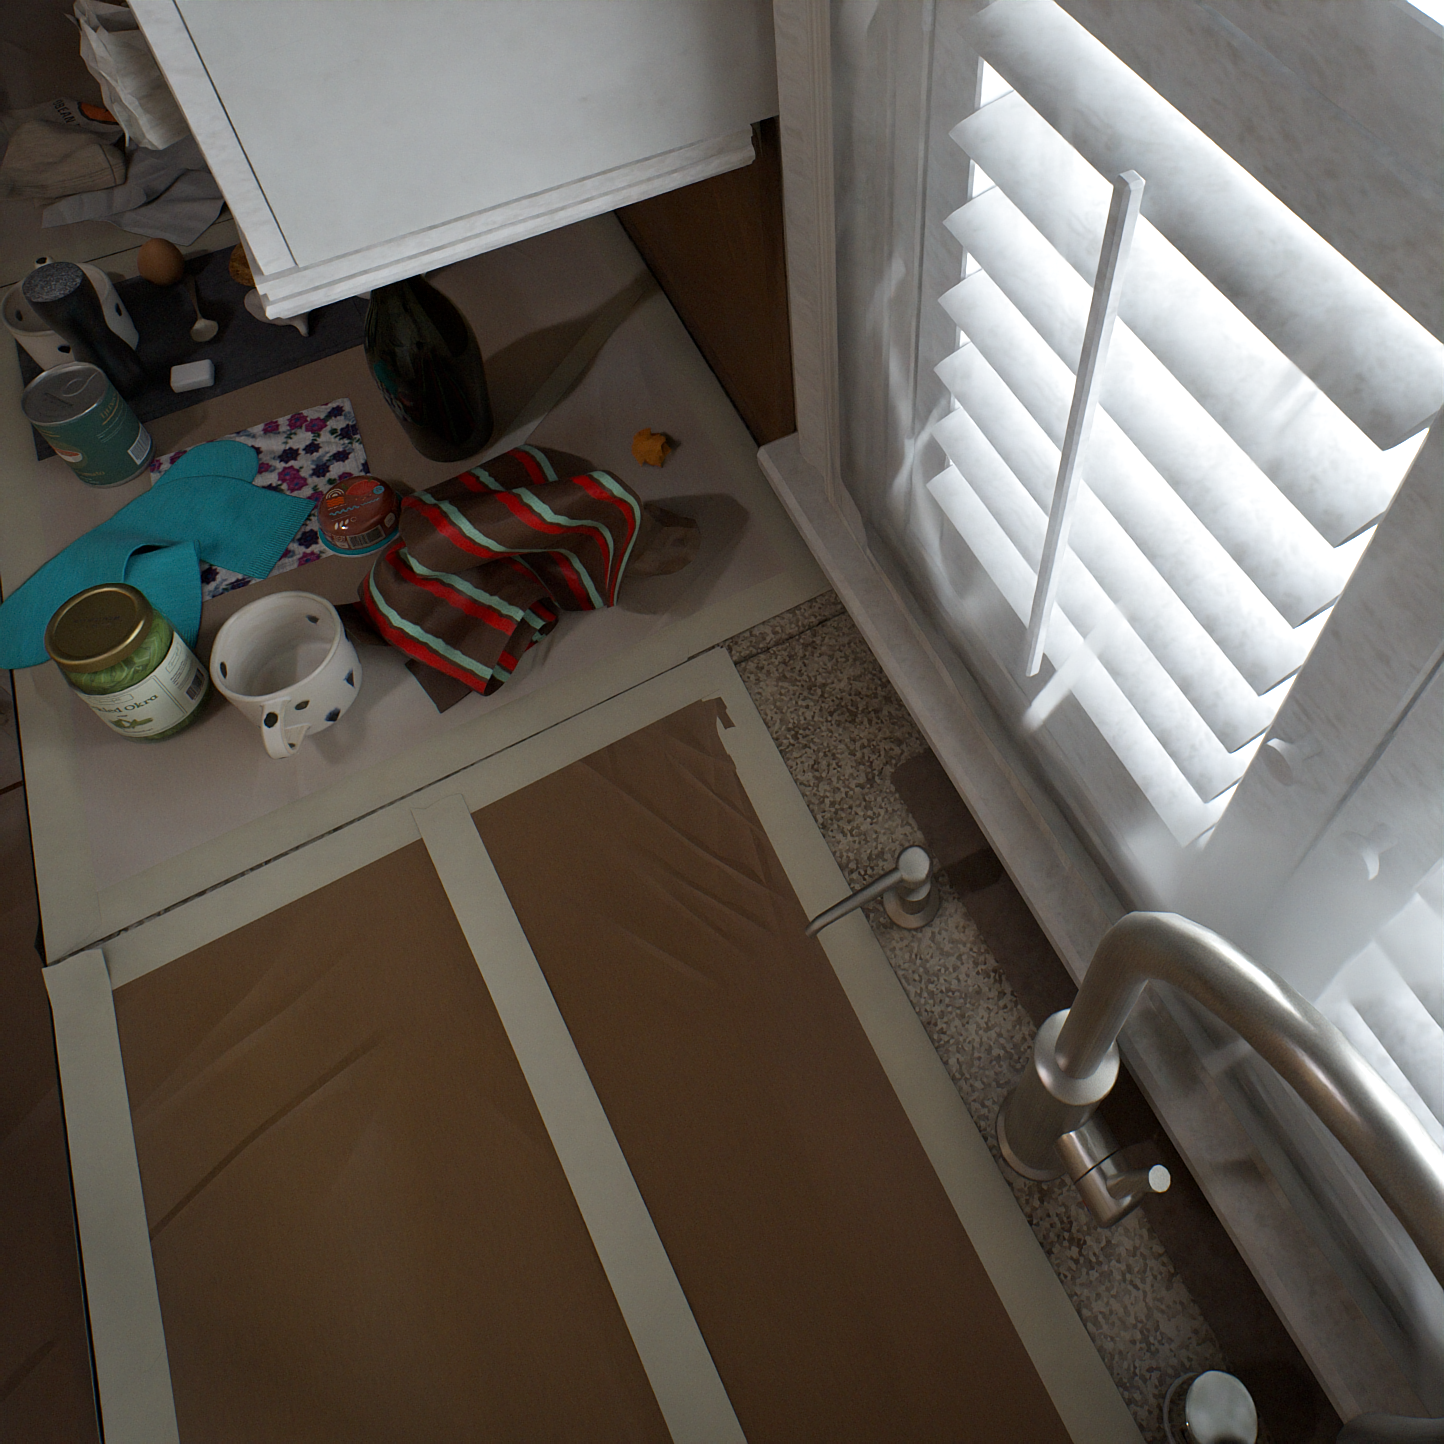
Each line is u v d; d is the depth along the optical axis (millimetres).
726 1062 875
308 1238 787
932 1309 782
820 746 1011
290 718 966
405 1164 828
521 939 919
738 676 1047
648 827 971
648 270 1363
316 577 1096
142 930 898
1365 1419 564
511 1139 841
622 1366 764
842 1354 772
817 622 1088
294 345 1270
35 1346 1444
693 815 980
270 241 696
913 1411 755
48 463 1166
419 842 948
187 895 915
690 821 978
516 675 1041
